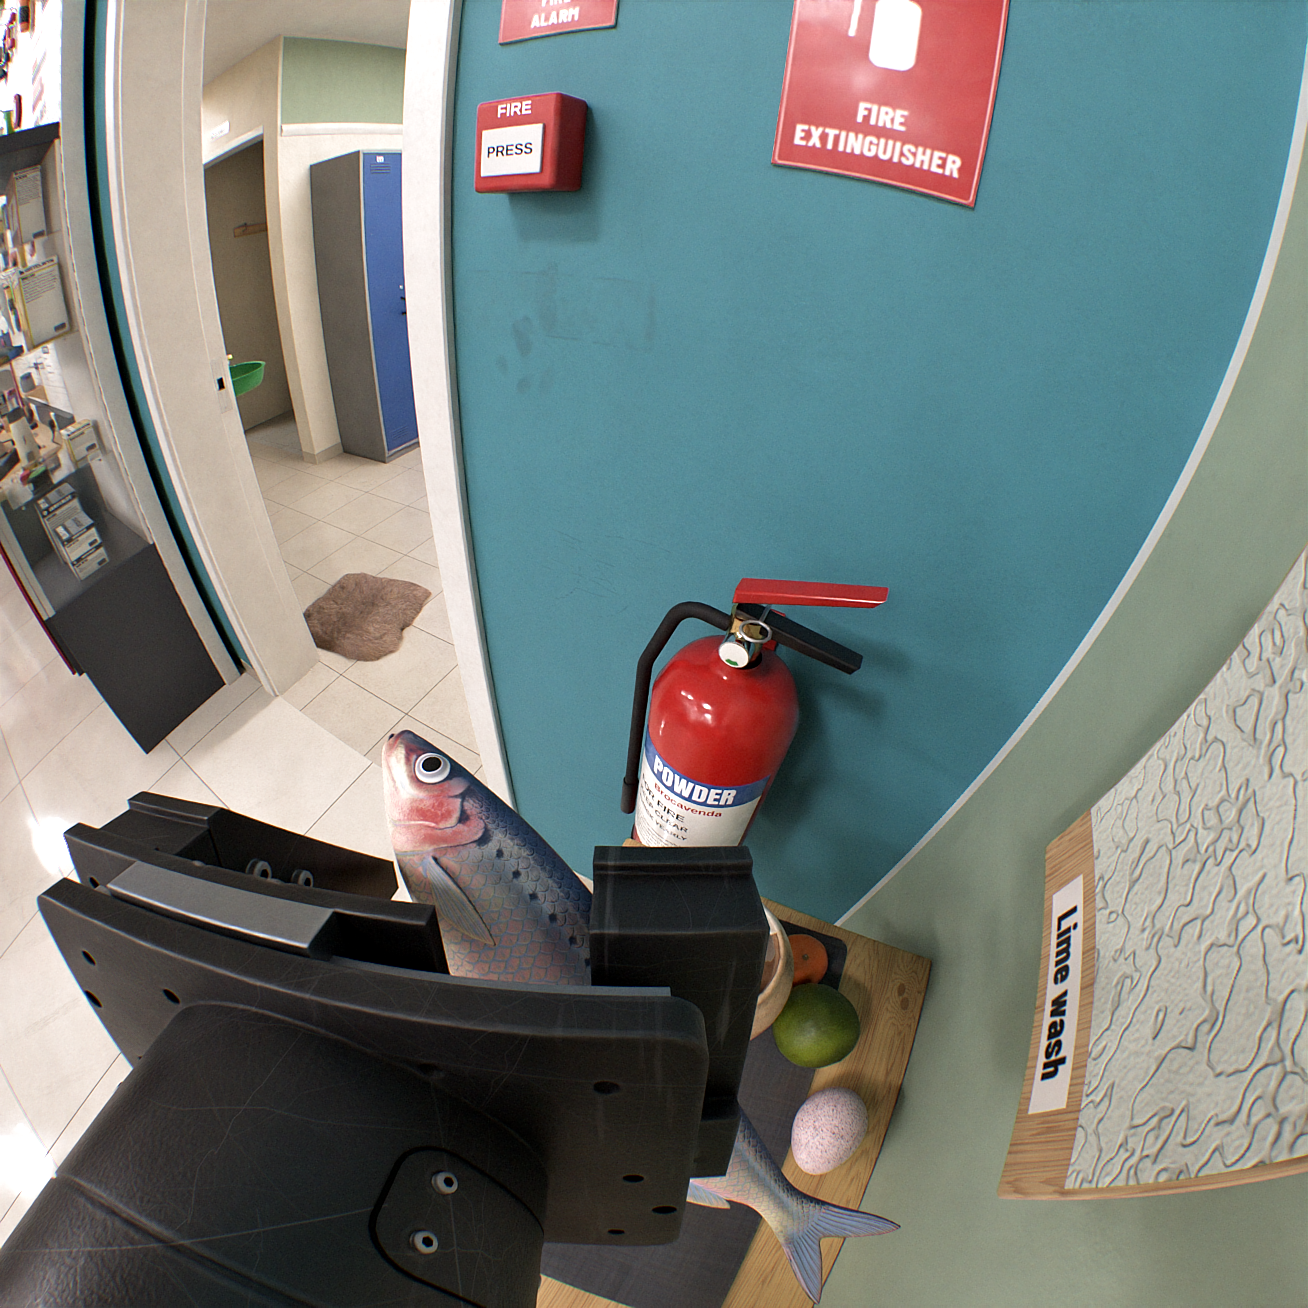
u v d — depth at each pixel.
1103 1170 0.090
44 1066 0.557
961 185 0.260
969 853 0.498
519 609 0.744
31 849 0.973
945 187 0.266
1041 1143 0.128
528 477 0.596
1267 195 0.136
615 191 0.364
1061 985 0.184
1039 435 0.346
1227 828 0.126
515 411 0.548
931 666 0.516
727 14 0.231
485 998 0.050
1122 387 0.290
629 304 0.427
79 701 1.428
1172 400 0.273
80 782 1.202
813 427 0.431
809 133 0.279
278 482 2.721
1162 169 0.176
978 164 0.244
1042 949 0.215
